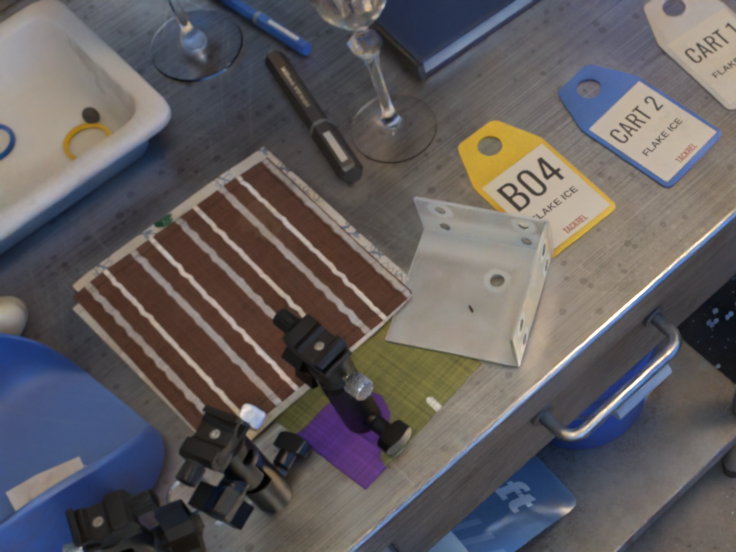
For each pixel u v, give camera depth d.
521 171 0.808
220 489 0.643
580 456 1.420
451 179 0.808
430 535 0.849
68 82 0.842
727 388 1.458
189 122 0.831
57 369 0.736
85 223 0.795
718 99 0.833
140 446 0.671
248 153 0.819
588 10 0.873
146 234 0.785
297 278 0.767
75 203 0.802
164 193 0.805
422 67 0.834
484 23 0.853
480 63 0.852
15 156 0.814
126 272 0.770
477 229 0.769
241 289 0.764
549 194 0.799
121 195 0.804
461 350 0.745
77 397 0.731
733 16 0.866
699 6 0.871
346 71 0.850
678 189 0.803
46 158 0.813
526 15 0.871
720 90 0.836
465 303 0.760
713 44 0.854
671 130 0.822
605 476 1.408
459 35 0.839
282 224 0.785
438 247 0.779
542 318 0.760
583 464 1.415
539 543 1.372
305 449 0.705
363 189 0.805
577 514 1.388
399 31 0.841
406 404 0.732
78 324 0.761
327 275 0.768
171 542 0.633
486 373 0.743
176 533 0.634
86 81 0.835
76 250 0.785
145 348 0.747
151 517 0.703
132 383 0.742
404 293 0.759
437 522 0.842
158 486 0.712
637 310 0.777
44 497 0.616
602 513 1.388
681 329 1.759
